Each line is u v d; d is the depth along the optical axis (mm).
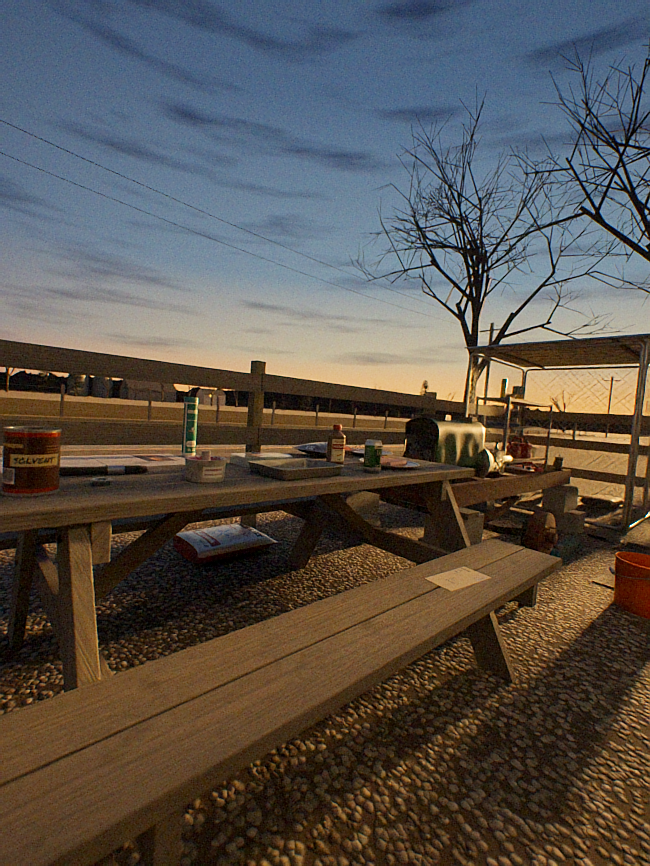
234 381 2899
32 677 1352
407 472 1577
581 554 3108
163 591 2025
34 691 1290
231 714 669
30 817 486
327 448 1669
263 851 873
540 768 1135
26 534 1279
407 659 894
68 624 764
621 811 1024
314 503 2338
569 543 3126
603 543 3455
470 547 1649
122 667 1434
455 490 2482
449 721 1288
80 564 776
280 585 2189
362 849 891
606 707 1405
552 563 1526
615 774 1133
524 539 2541
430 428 2899
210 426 2804
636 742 1256
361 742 1181
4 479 816
